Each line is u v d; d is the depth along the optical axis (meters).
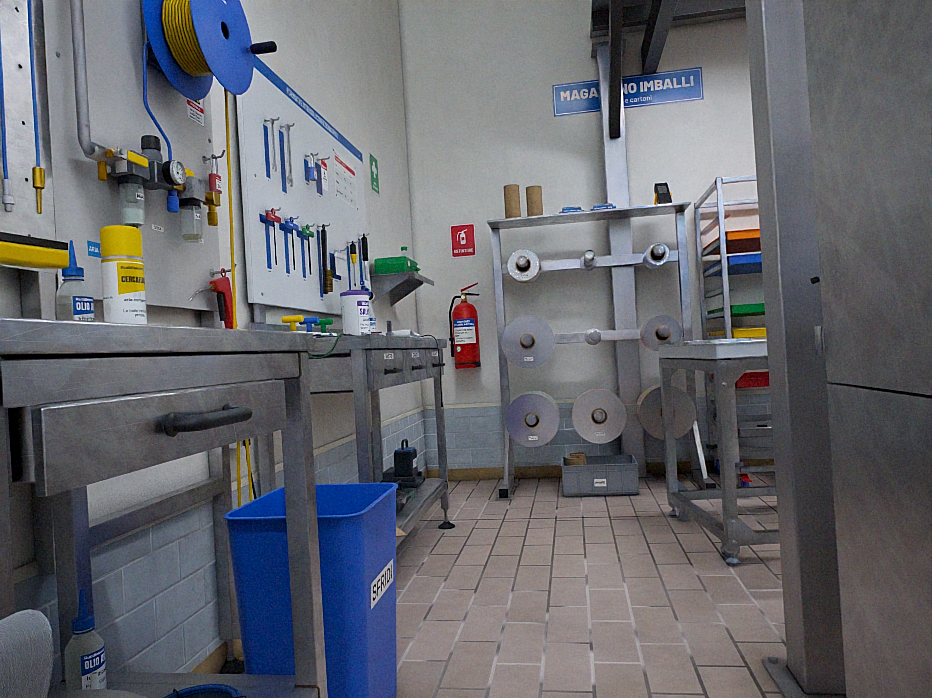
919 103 0.791
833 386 1.106
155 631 1.490
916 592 0.870
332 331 2.663
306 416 1.116
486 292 4.193
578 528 2.933
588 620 1.945
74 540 1.169
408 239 4.158
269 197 2.140
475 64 4.201
